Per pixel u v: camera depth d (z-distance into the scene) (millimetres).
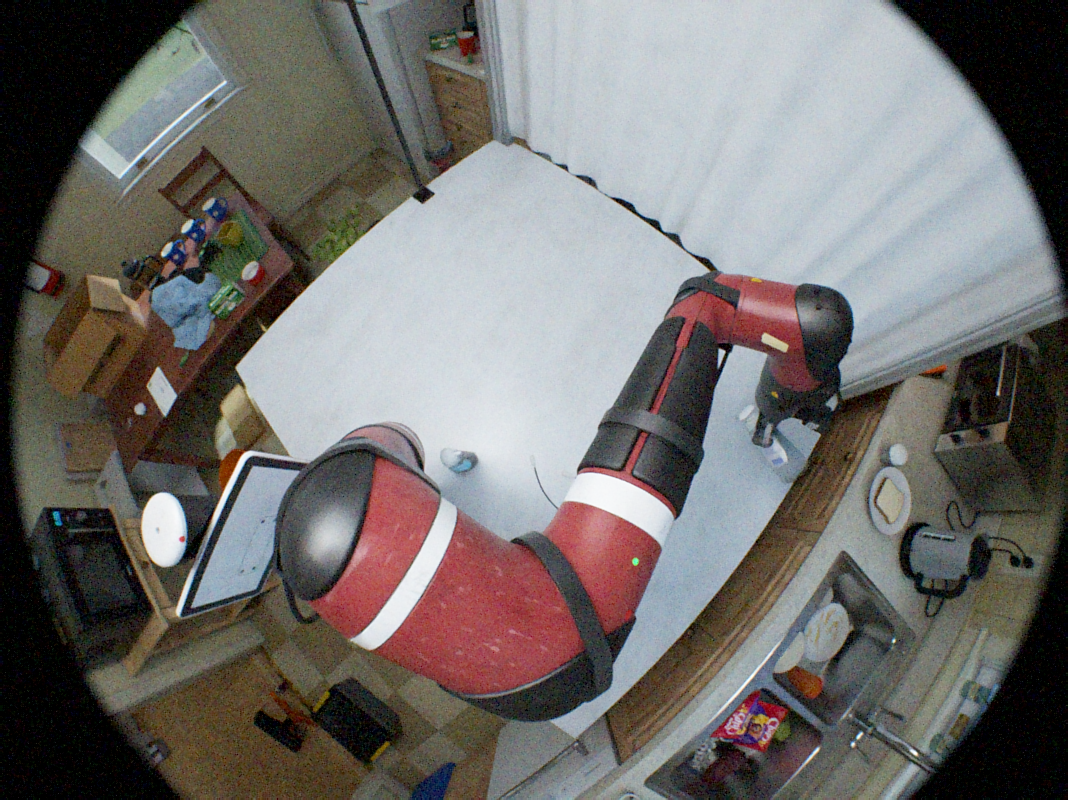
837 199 558
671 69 593
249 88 1220
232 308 1064
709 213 851
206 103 1106
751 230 802
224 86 1125
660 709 778
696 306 339
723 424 904
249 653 1371
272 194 1854
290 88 1406
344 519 146
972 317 455
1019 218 274
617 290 992
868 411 976
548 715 172
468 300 986
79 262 1022
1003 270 353
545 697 166
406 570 151
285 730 1158
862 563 720
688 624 788
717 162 724
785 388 397
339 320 979
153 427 972
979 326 433
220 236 1077
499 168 1110
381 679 1440
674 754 624
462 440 898
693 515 852
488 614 164
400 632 145
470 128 1589
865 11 258
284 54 1218
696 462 264
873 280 624
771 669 667
